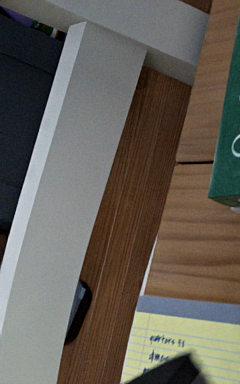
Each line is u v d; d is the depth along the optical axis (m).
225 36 0.475
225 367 0.424
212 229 0.458
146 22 0.482
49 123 0.484
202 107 0.482
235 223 0.443
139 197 1.665
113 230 1.721
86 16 0.464
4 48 1.572
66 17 0.470
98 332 1.706
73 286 0.514
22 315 0.497
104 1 0.468
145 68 1.721
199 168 0.475
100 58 0.480
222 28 0.479
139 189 1.669
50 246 0.499
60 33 1.731
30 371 0.504
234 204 0.406
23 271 0.492
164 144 1.625
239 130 0.393
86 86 0.480
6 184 1.634
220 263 0.448
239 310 0.423
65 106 0.477
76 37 0.475
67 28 0.488
